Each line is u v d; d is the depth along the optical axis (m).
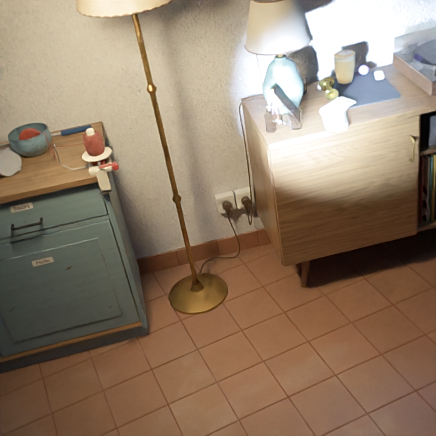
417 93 2.508
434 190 2.675
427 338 2.520
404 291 2.751
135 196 2.887
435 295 2.706
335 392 2.370
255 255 3.105
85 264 2.476
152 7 2.060
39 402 2.548
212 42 2.589
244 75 2.689
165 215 2.971
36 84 2.539
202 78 2.659
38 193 2.264
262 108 2.614
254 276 2.979
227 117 2.774
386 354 2.483
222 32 2.577
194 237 3.069
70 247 2.423
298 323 2.684
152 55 2.568
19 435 2.432
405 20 2.709
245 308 2.806
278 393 2.403
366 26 2.687
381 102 2.494
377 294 2.759
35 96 2.563
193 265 2.831
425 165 2.630
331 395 2.361
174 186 2.600
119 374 2.601
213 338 2.686
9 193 2.253
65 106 2.607
